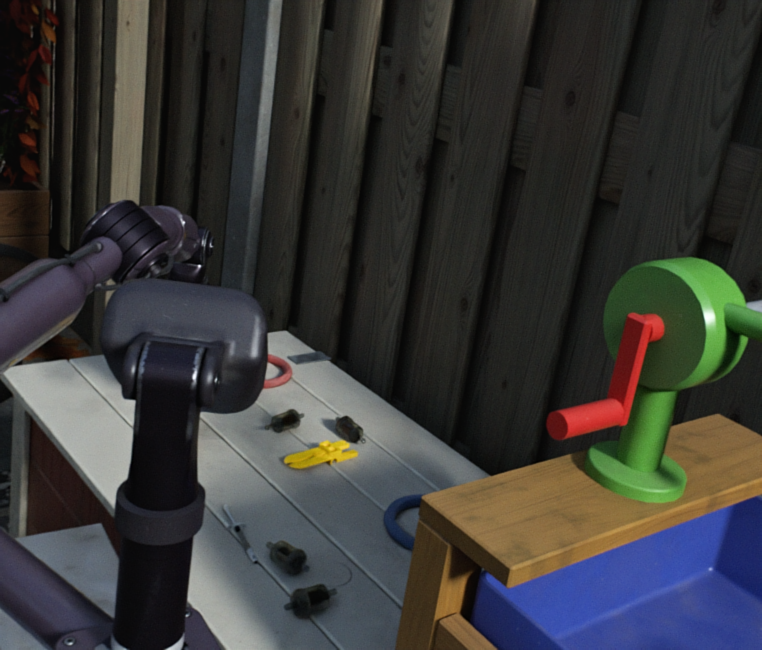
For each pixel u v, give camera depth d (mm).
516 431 1550
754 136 1219
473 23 1534
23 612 446
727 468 945
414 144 1674
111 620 436
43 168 3073
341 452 1476
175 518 374
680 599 1002
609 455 897
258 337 394
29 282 883
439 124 1643
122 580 389
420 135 1659
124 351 388
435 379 1693
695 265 824
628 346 820
